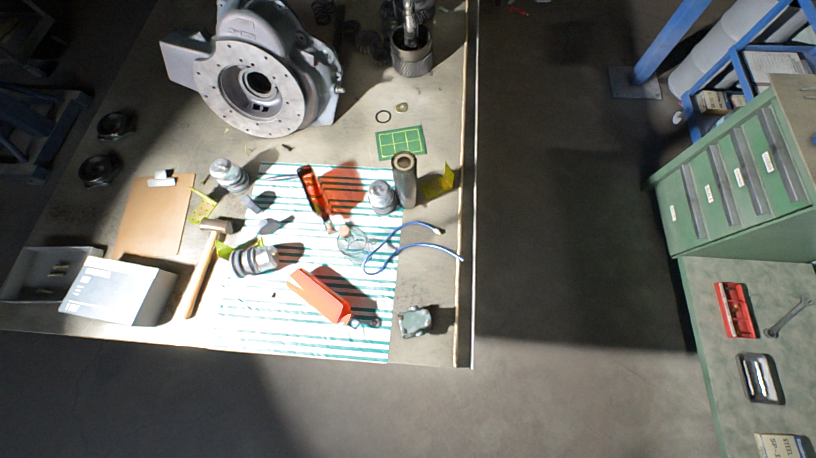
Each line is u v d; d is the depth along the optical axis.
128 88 1.338
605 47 2.422
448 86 1.285
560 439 1.527
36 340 1.777
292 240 1.066
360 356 0.929
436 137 1.198
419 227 1.069
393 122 1.229
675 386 1.592
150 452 1.564
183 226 1.096
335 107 1.204
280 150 1.200
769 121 1.205
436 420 1.573
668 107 2.203
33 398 1.670
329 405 1.612
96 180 1.149
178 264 1.050
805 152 1.078
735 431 1.366
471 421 1.566
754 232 1.302
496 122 2.206
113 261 0.966
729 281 1.593
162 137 1.240
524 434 1.540
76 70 2.520
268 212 1.107
